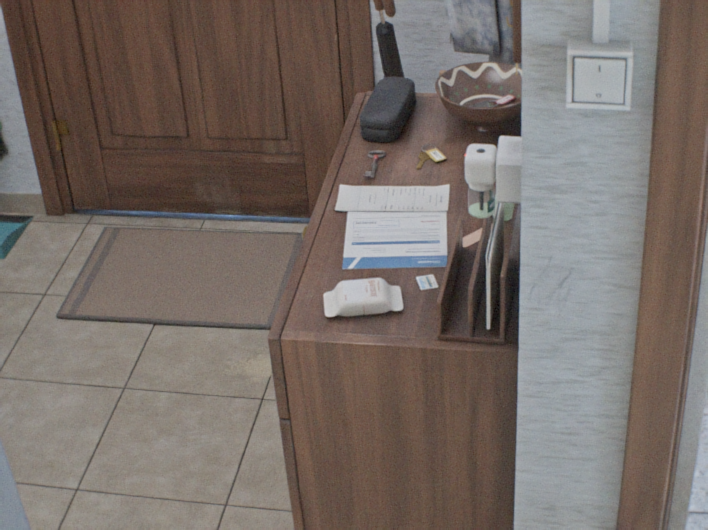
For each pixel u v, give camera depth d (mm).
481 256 1665
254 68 3189
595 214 1381
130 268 3308
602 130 1319
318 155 3304
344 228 1875
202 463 2703
